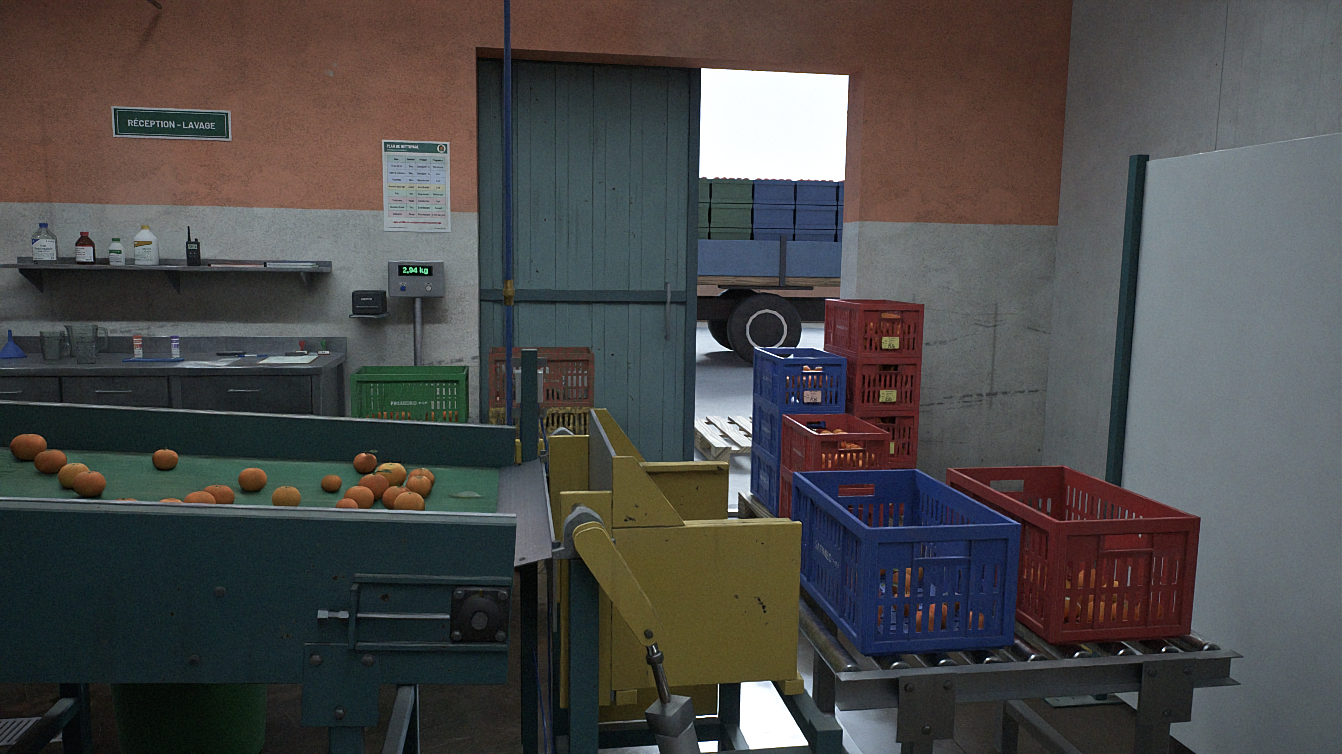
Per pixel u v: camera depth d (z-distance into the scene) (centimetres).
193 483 198.1
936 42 494.1
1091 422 488.0
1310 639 221.8
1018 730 253.6
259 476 194.6
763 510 468.0
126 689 239.9
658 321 518.4
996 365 523.0
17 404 215.9
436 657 152.8
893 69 492.2
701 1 471.8
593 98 496.9
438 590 151.5
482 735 273.2
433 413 443.5
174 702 239.7
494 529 151.7
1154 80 438.7
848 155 514.8
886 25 488.7
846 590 197.6
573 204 502.9
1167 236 269.7
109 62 432.0
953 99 499.6
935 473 525.2
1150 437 277.4
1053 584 192.7
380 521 148.6
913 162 500.4
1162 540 196.5
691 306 517.7
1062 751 225.9
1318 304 219.1
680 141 507.9
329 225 456.6
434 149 459.6
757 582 178.6
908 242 505.6
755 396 487.8
